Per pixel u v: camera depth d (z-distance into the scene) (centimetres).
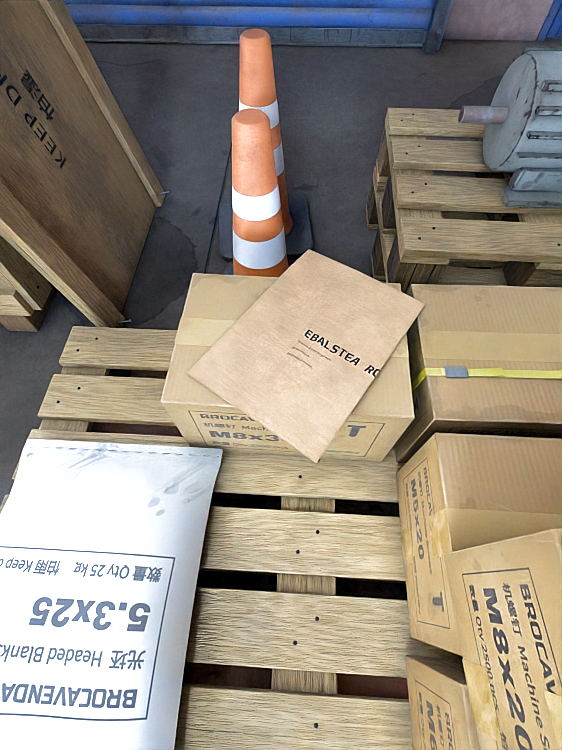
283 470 64.4
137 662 44.4
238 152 61.8
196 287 59.4
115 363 75.0
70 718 41.6
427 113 93.1
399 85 156.0
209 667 55.7
